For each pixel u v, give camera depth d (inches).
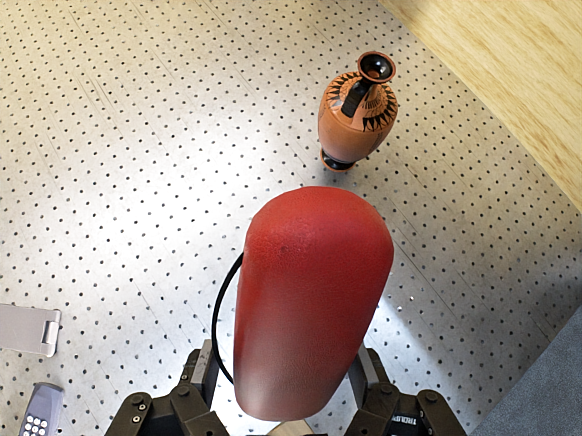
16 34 24.90
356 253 4.54
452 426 4.78
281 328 5.22
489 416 45.78
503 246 22.09
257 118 23.74
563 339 50.07
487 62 23.49
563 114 20.77
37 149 21.83
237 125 23.45
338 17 27.47
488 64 23.52
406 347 20.05
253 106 24.03
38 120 22.53
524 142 24.62
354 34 26.98
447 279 21.10
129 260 20.03
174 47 25.38
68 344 18.22
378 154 23.55
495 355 19.77
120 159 22.03
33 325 17.91
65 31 25.21
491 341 20.03
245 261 4.98
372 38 27.00
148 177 21.78
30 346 17.53
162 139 22.71
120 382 17.85
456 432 4.67
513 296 21.04
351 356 6.11
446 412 5.06
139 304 19.28
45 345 17.60
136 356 18.64
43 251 19.75
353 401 18.48
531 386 47.45
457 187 23.22
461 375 19.28
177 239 20.66
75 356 18.17
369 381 5.89
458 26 23.72
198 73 24.62
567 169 22.65
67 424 16.86
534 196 23.53
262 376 6.11
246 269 4.95
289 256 4.49
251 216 21.47
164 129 22.96
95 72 24.09
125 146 22.35
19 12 25.69
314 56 25.89
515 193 23.46
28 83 23.56
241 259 5.22
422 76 26.13
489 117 25.42
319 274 4.61
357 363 6.47
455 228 22.24
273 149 23.06
